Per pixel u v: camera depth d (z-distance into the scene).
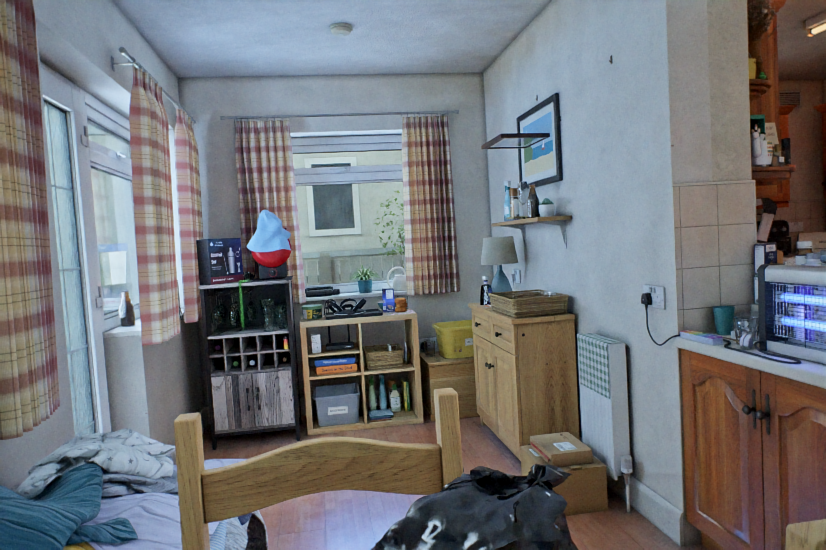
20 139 1.562
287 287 3.821
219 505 0.849
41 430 1.882
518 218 3.641
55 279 2.055
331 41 3.656
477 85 4.556
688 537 2.332
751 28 2.376
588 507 2.650
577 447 2.729
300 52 3.827
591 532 2.480
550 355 3.143
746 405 1.901
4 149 1.474
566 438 2.858
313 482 0.868
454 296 4.607
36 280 1.605
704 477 2.192
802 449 1.726
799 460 1.740
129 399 2.979
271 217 3.818
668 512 2.395
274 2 3.028
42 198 1.693
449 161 4.419
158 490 1.349
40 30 2.162
